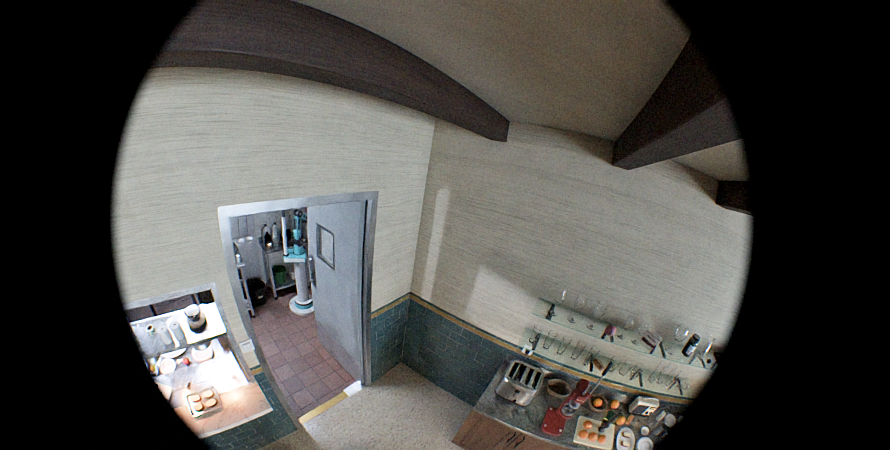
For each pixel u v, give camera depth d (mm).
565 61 437
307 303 2908
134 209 345
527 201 1426
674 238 860
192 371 696
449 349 1977
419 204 1892
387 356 2154
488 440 1173
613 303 1131
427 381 2206
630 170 1006
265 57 297
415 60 615
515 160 1432
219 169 667
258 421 913
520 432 1005
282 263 3308
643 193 973
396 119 1417
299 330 2520
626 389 1013
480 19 361
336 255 1739
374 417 1637
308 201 1088
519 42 420
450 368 2007
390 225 1674
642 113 477
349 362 2005
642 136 480
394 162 1525
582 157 1176
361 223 1501
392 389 2024
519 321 1547
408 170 1664
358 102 1146
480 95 965
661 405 756
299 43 337
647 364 934
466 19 371
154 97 310
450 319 1921
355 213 1498
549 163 1305
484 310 1712
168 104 381
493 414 1119
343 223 1607
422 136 1676
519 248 1497
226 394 718
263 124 776
